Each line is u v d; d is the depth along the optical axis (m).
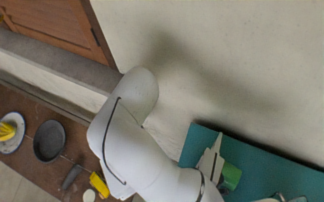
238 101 0.771
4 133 1.481
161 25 0.646
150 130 1.361
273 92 0.661
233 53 0.613
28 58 1.051
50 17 0.882
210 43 0.621
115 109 0.494
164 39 0.687
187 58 0.711
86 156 1.410
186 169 0.506
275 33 0.507
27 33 1.063
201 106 0.900
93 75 0.977
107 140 0.451
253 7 0.482
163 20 0.628
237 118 0.857
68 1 0.741
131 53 0.818
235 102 0.783
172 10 0.587
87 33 0.844
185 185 0.477
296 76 0.575
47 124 1.465
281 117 0.736
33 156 1.450
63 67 1.009
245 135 0.932
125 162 0.420
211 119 0.948
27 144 1.481
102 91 0.953
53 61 1.027
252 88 0.689
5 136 1.474
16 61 1.448
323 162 0.836
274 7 0.460
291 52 0.526
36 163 1.432
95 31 0.808
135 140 0.428
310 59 0.516
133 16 0.665
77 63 1.007
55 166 1.412
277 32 0.502
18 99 1.601
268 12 0.475
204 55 0.668
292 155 0.896
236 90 0.730
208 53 0.654
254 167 0.879
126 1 0.629
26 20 1.002
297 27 0.470
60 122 1.451
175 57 0.732
